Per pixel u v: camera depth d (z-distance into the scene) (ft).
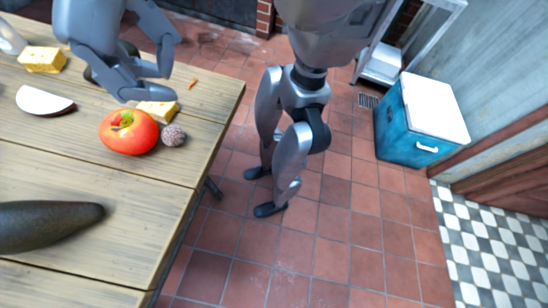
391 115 4.418
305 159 1.955
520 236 4.284
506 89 3.474
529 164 3.319
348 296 3.139
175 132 1.112
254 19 5.880
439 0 3.873
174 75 1.480
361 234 3.679
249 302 2.877
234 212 3.471
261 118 2.317
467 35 4.632
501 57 3.709
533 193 3.858
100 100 1.261
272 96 2.030
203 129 1.289
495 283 3.667
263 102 2.117
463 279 3.598
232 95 1.484
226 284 2.935
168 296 2.750
